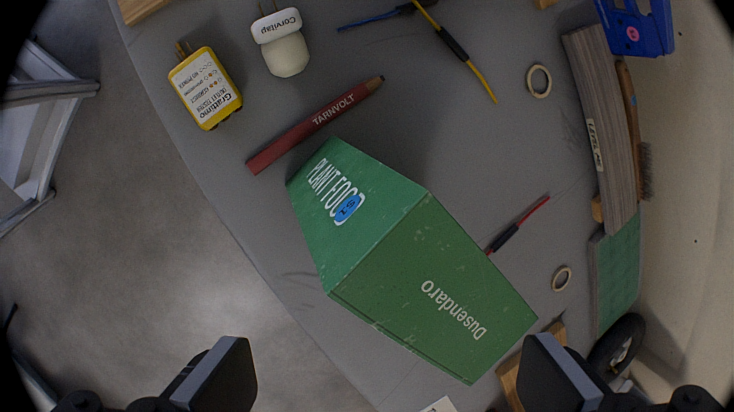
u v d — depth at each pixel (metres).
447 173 0.393
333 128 0.338
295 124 0.325
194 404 0.060
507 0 0.347
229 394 0.078
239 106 0.279
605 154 0.426
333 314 0.403
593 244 0.504
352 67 0.324
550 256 0.494
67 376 0.966
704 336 0.531
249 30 0.281
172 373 1.141
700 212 0.468
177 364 1.137
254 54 0.291
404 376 0.474
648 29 0.324
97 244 0.912
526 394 0.088
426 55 0.342
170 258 1.021
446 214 0.168
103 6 0.682
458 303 0.189
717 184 0.401
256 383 0.098
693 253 0.520
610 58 0.385
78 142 0.796
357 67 0.325
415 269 0.172
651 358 0.783
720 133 0.353
